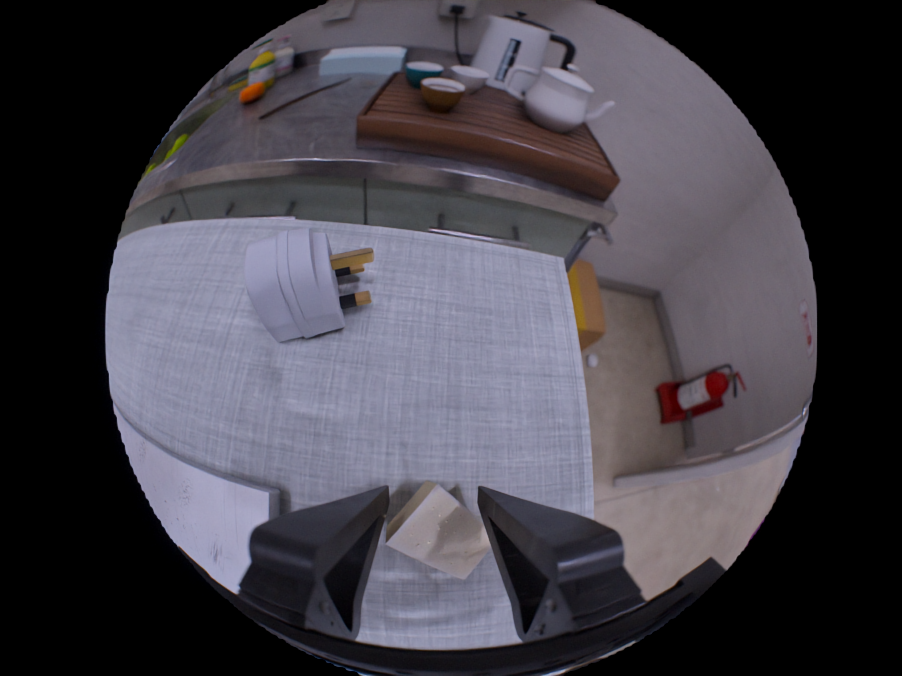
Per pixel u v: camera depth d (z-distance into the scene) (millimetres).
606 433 1171
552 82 320
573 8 343
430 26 464
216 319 148
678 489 1115
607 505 1028
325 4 261
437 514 107
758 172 630
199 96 364
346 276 181
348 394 151
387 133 326
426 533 104
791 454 1555
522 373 180
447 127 322
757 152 524
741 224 926
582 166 359
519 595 72
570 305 212
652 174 863
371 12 384
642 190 940
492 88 439
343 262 143
